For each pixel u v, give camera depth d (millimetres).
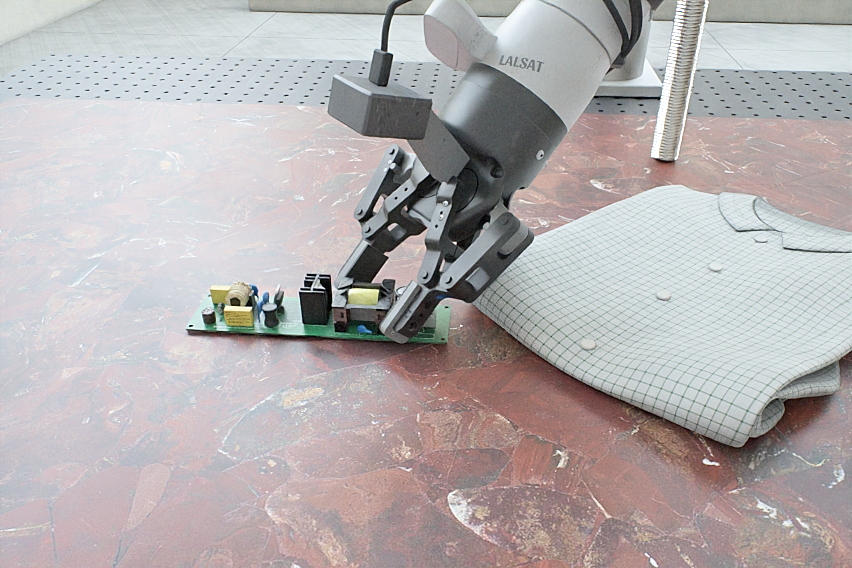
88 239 574
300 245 566
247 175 679
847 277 499
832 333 442
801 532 338
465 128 429
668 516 345
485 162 439
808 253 537
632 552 328
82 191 648
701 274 511
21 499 353
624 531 338
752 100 870
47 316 484
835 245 548
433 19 419
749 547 331
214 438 388
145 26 4731
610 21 428
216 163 702
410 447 383
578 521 343
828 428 396
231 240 573
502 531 338
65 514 345
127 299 501
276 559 325
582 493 357
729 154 725
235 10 5141
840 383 428
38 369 437
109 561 323
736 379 377
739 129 784
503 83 426
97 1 5333
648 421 400
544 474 367
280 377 431
